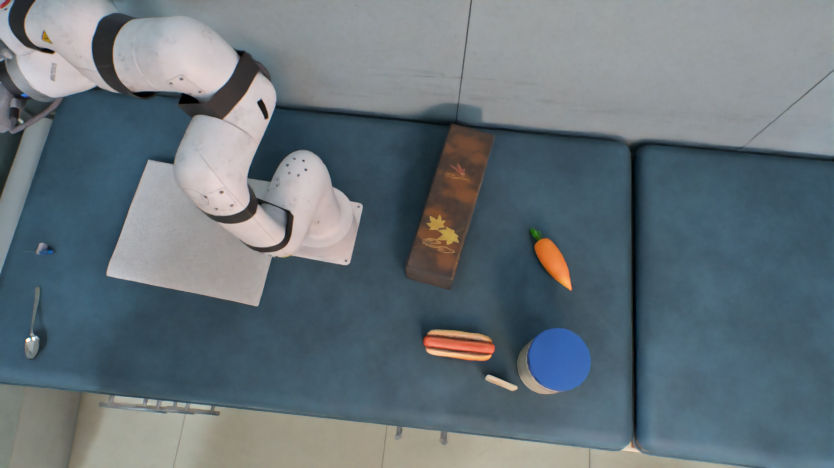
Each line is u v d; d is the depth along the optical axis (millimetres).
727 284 1085
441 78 1073
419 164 1158
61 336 1050
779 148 1185
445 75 1062
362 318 1062
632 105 1092
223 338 1050
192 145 638
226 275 1077
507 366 1037
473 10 891
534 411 1013
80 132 1176
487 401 1018
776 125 1106
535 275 1089
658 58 954
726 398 1022
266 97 682
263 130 692
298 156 852
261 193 1126
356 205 1125
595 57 968
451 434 1671
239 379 1028
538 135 1184
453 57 1008
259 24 981
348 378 1029
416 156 1163
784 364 1041
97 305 1068
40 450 1512
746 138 1162
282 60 1074
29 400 1468
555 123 1182
